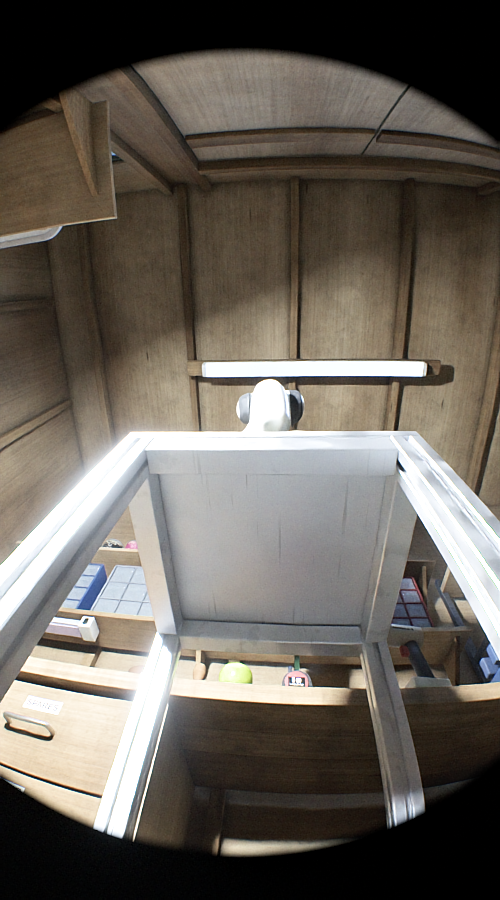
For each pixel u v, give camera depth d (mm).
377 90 797
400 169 1383
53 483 2110
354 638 559
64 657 1380
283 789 885
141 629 1311
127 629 1321
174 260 1921
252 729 734
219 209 1803
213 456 430
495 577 213
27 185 866
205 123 1060
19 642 210
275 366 1848
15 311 1721
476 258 1757
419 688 681
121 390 2232
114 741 629
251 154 1363
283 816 868
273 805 900
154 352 2124
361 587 547
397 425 2148
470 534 254
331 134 1116
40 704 689
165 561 522
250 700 684
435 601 1594
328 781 841
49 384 2052
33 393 1907
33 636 222
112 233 1891
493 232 1695
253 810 889
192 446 436
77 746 614
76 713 678
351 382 2080
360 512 489
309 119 1037
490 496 2259
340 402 2130
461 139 1047
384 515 465
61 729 643
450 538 287
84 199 877
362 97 855
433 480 331
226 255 1889
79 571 285
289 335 2003
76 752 602
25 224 913
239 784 890
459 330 1908
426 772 801
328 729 710
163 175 1569
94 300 2015
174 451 432
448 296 1849
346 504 485
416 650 873
